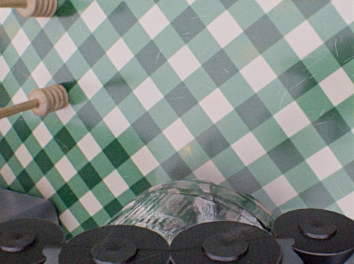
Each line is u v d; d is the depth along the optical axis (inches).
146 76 9.87
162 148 10.23
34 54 10.63
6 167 12.03
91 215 11.44
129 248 2.07
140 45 9.71
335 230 2.43
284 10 8.67
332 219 2.62
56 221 11.52
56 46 10.36
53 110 10.23
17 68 10.92
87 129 10.71
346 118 8.89
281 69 9.00
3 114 8.41
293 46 8.81
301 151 9.33
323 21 8.51
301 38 8.72
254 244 2.23
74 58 10.30
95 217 11.42
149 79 9.86
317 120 9.07
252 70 9.17
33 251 1.98
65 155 11.15
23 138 11.48
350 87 8.71
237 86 9.34
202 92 9.59
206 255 2.09
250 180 9.83
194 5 9.14
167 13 9.34
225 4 8.95
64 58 10.38
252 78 9.21
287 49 8.86
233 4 8.91
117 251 2.04
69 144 11.01
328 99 8.89
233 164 9.84
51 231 2.23
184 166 10.19
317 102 8.97
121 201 11.00
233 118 9.55
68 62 10.38
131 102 10.15
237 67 9.24
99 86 10.29
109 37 9.88
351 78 8.65
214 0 8.99
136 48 9.76
